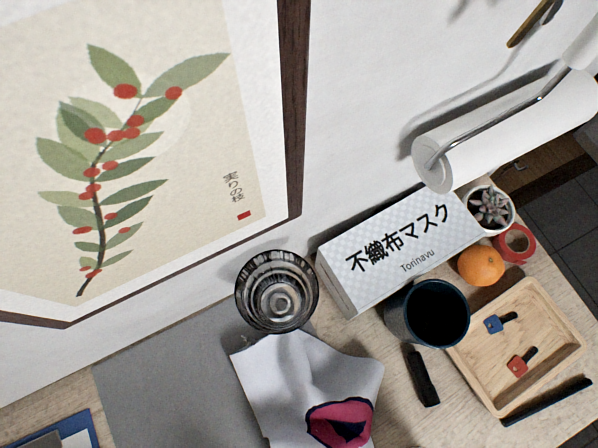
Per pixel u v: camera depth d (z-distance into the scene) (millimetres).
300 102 180
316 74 194
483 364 491
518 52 287
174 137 157
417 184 496
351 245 452
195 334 512
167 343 508
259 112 170
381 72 222
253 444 465
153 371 495
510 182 1591
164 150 162
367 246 452
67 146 133
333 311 525
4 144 120
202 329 514
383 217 465
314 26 164
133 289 287
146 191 182
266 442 466
